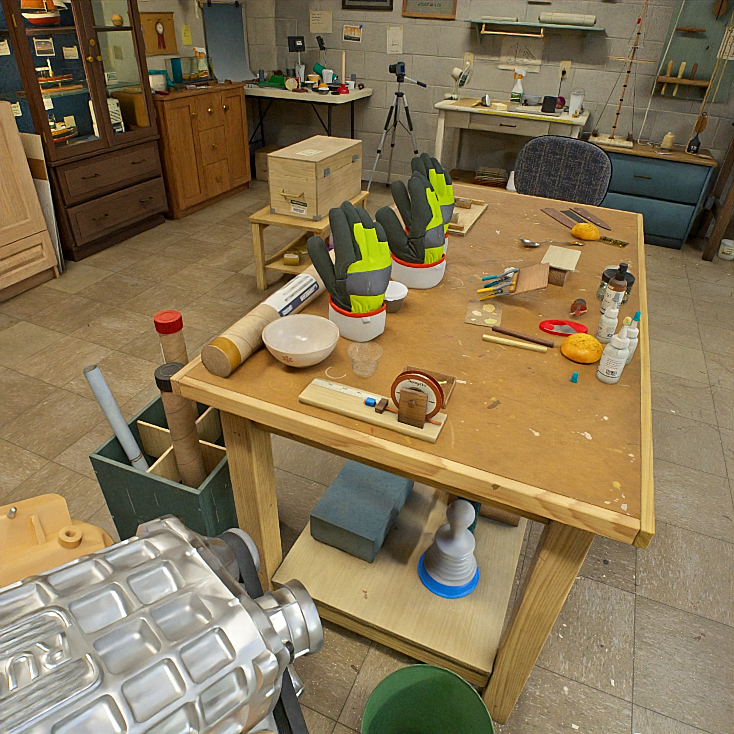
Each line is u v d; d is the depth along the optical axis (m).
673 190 3.369
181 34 3.749
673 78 3.301
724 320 2.731
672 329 2.626
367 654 1.249
